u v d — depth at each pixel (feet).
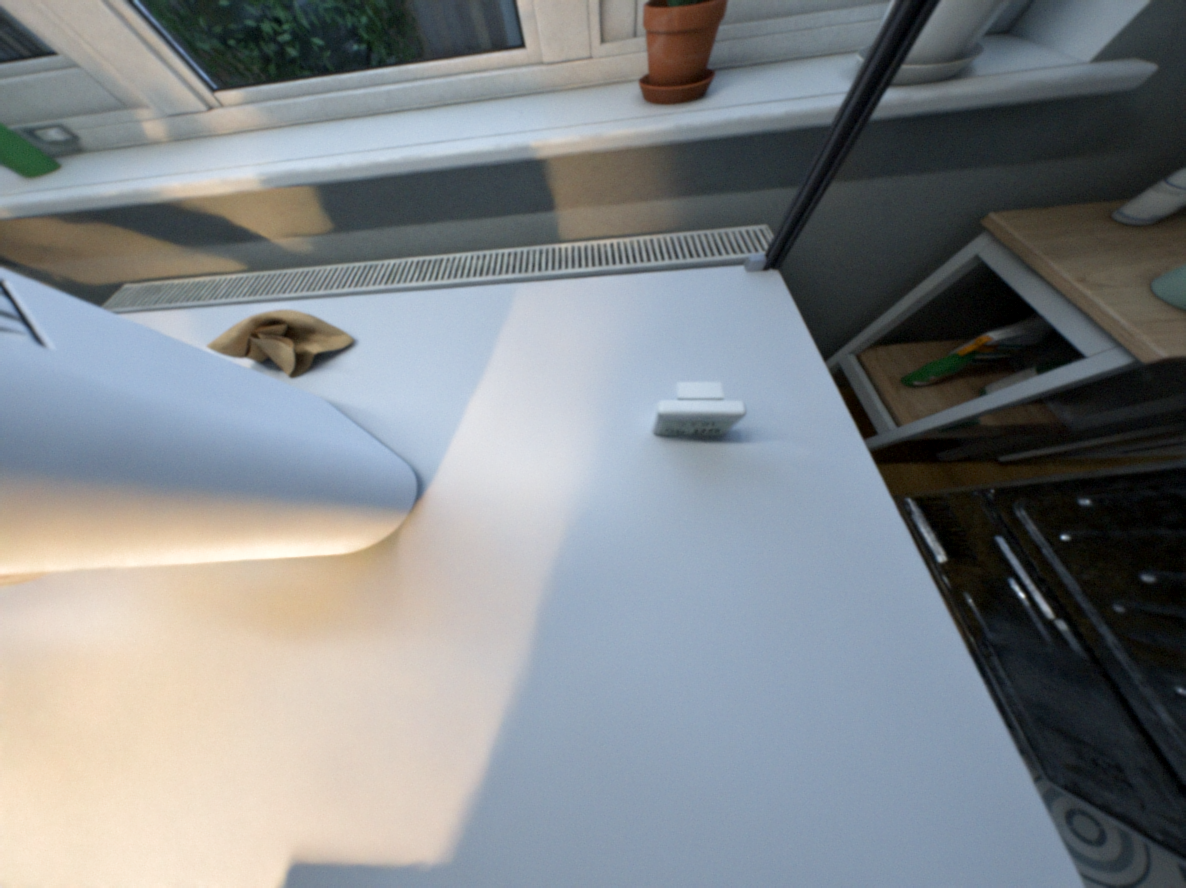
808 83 1.342
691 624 0.743
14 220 1.705
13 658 0.842
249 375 0.853
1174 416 2.090
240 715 0.736
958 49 1.154
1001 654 2.338
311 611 0.832
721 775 0.619
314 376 1.256
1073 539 1.913
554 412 1.069
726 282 1.306
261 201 1.637
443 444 1.047
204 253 1.928
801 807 0.589
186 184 1.445
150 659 0.811
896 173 1.574
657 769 0.631
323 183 1.456
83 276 2.076
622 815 0.605
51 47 1.458
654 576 0.800
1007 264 1.690
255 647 0.803
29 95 1.593
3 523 0.331
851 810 0.582
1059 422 2.395
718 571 0.792
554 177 1.557
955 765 0.598
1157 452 2.805
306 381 1.246
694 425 0.879
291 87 1.582
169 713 0.751
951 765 0.598
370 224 1.772
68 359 0.415
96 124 1.674
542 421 1.056
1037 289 1.582
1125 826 1.775
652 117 1.316
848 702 0.654
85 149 1.769
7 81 1.544
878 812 0.578
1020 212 1.684
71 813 0.679
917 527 2.868
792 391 1.026
